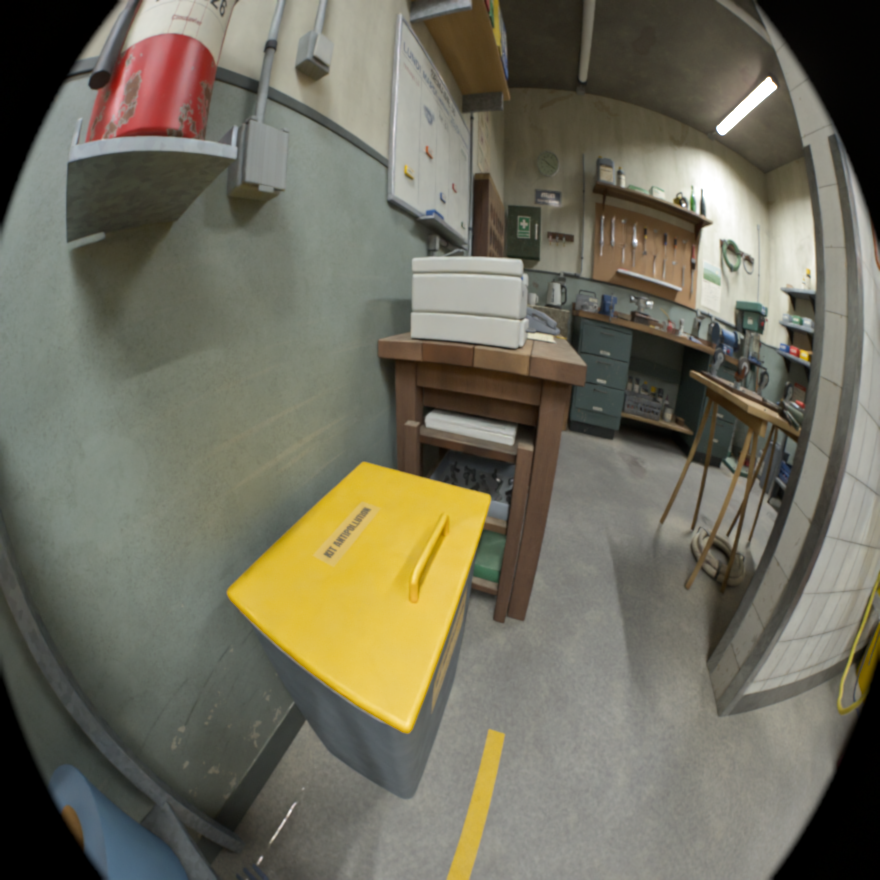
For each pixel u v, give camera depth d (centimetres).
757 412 61.4
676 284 212.4
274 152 31.1
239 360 40.4
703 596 90.1
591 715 64.7
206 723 32.9
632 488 171.7
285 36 25.4
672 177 177.2
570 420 257.6
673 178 177.0
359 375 76.2
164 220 20.9
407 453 89.5
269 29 21.7
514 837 41.4
